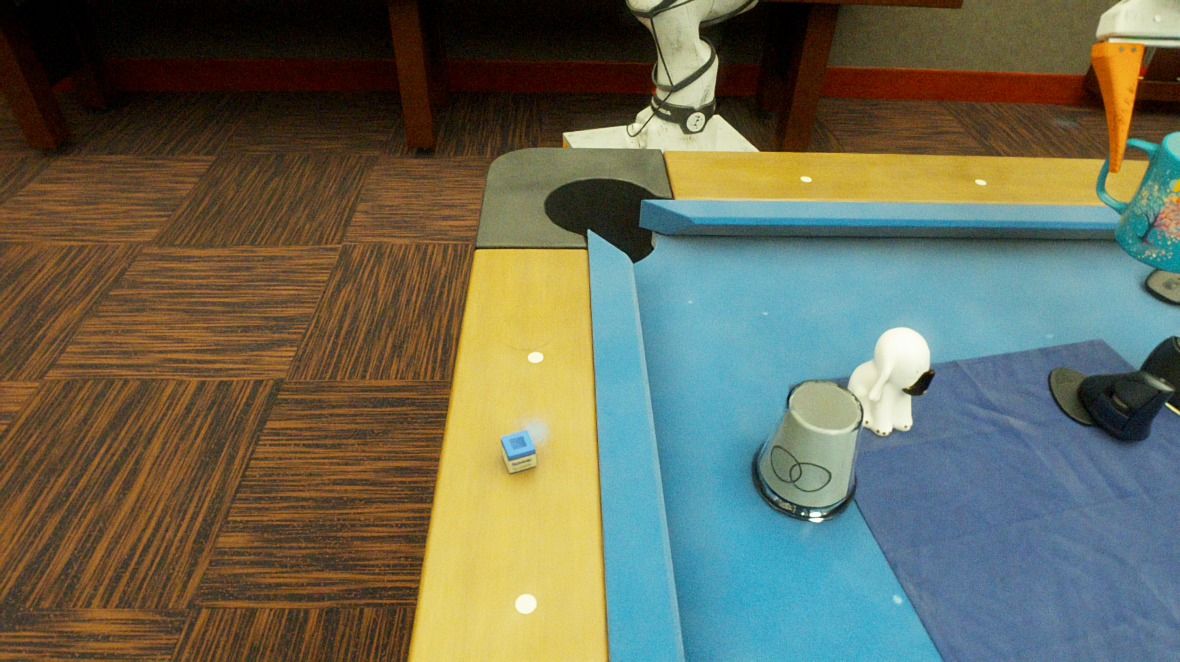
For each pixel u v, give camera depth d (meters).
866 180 0.959
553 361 0.665
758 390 0.706
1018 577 0.551
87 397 1.694
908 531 0.582
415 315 1.971
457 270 2.139
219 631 1.268
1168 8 0.603
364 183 2.524
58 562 1.357
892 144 2.910
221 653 1.237
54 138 2.558
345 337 1.892
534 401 0.625
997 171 0.995
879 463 0.636
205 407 1.684
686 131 1.347
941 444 0.655
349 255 2.182
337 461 1.575
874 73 3.202
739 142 1.527
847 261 0.885
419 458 1.590
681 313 0.795
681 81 1.283
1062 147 2.958
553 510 0.539
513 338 0.689
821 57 2.473
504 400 0.625
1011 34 3.110
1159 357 0.701
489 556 0.507
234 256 2.161
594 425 0.608
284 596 1.326
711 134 1.398
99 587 1.322
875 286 0.846
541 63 3.120
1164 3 0.602
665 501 0.601
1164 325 0.807
